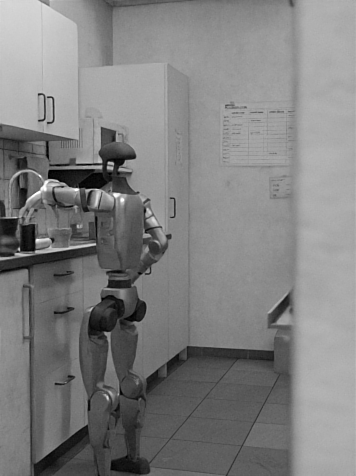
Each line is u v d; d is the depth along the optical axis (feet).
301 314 0.658
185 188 14.993
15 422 7.898
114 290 8.356
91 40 14.801
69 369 9.258
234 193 15.378
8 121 9.357
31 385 8.317
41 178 10.538
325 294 0.650
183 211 14.848
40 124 10.265
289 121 14.969
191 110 15.570
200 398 12.360
